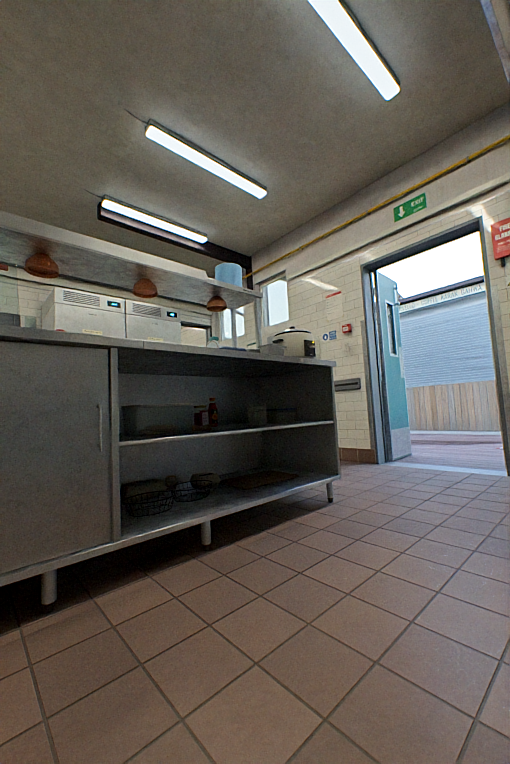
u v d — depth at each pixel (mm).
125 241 4218
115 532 1143
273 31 1965
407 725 607
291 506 2009
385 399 3433
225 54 2077
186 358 1509
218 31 1950
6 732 634
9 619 1000
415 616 915
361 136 2765
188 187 3276
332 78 2264
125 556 1413
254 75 2216
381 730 600
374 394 3337
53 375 1080
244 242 4399
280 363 1833
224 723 629
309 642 835
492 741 570
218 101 2388
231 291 2096
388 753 560
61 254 1518
